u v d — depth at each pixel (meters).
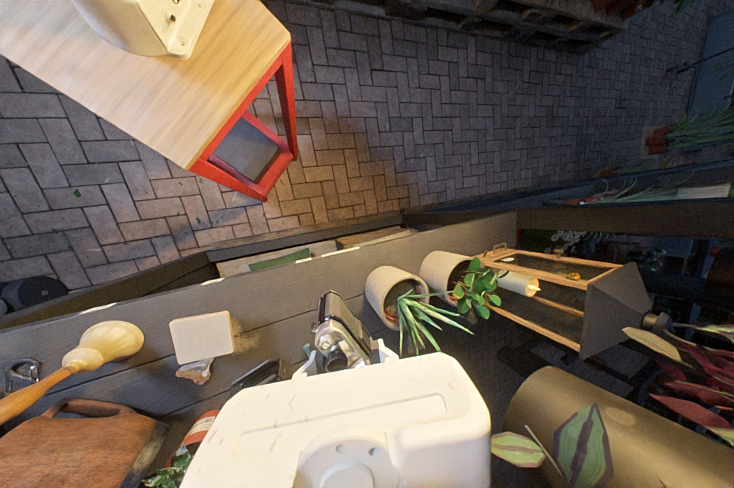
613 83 2.327
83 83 0.317
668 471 0.148
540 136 2.021
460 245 0.591
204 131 0.381
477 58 1.598
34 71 0.298
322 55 1.199
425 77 1.462
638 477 0.153
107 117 0.333
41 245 0.916
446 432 0.100
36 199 0.887
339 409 0.130
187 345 0.326
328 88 1.241
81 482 0.246
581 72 2.089
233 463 0.106
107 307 0.330
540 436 0.206
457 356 2.123
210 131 0.384
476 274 0.462
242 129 0.918
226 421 0.131
